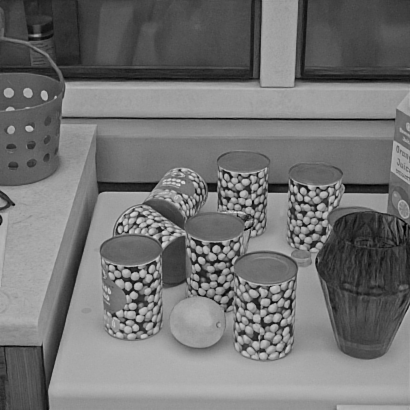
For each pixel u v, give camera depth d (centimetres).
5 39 139.8
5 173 142.3
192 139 164.7
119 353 116.5
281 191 170.9
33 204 138.4
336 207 136.3
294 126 167.7
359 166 166.6
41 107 138.9
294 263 114.3
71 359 115.4
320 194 133.7
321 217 135.4
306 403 110.8
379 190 170.6
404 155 137.9
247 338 114.2
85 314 124.0
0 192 140.3
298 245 138.2
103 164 167.1
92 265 135.0
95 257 137.0
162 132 165.3
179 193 139.6
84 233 153.5
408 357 115.8
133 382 111.4
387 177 167.4
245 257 115.4
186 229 121.1
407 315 123.8
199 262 121.0
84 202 153.2
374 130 166.1
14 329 112.6
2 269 122.2
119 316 117.4
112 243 118.5
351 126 167.7
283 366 114.1
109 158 166.5
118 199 153.3
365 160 166.0
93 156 161.6
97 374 112.8
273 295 110.8
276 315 112.2
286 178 167.8
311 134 164.6
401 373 112.9
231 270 121.7
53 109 141.3
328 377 112.3
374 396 110.4
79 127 164.1
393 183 142.0
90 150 157.7
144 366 114.1
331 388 110.7
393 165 141.1
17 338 113.2
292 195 135.9
